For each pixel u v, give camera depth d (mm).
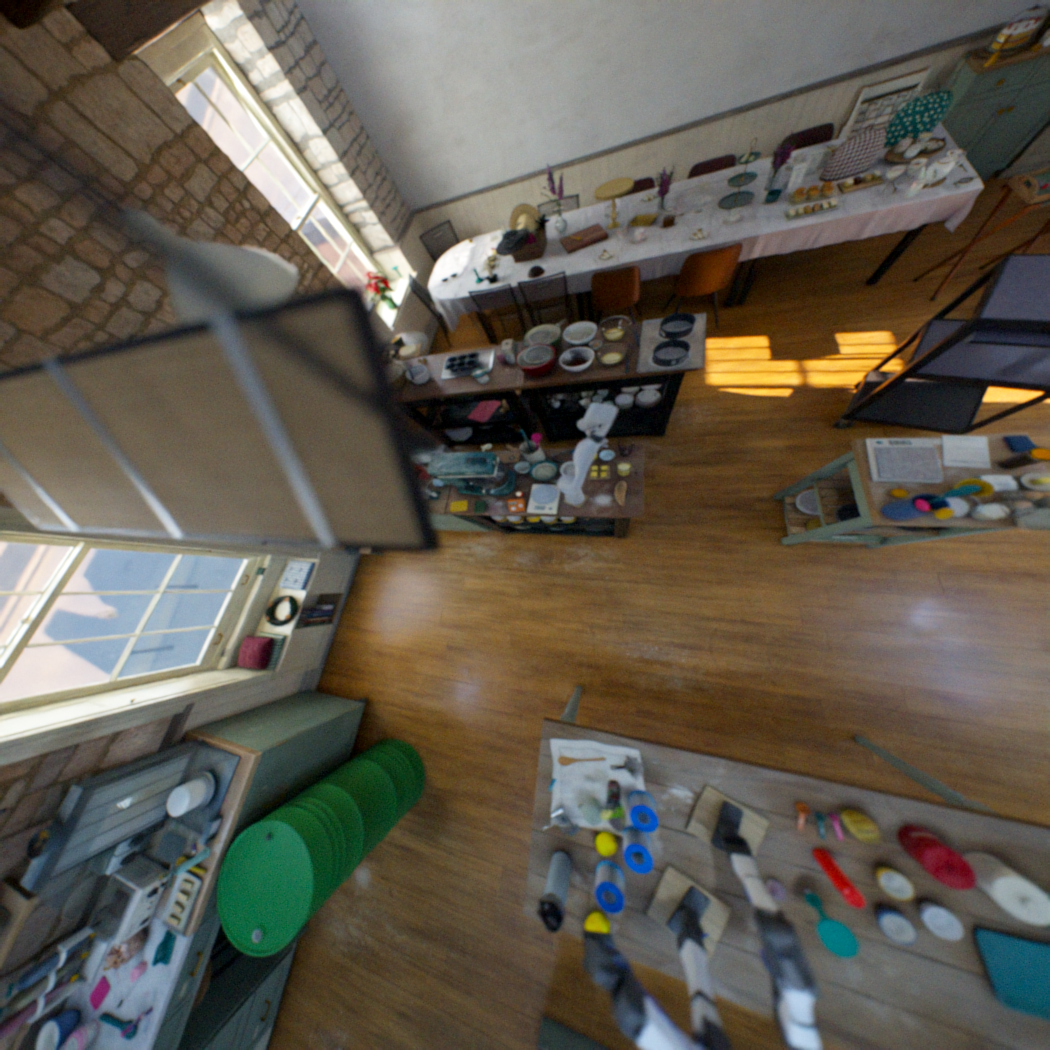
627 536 2457
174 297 752
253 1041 1728
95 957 1489
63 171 154
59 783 1474
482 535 2808
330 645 2791
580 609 2342
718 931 1071
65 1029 1364
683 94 2667
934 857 961
